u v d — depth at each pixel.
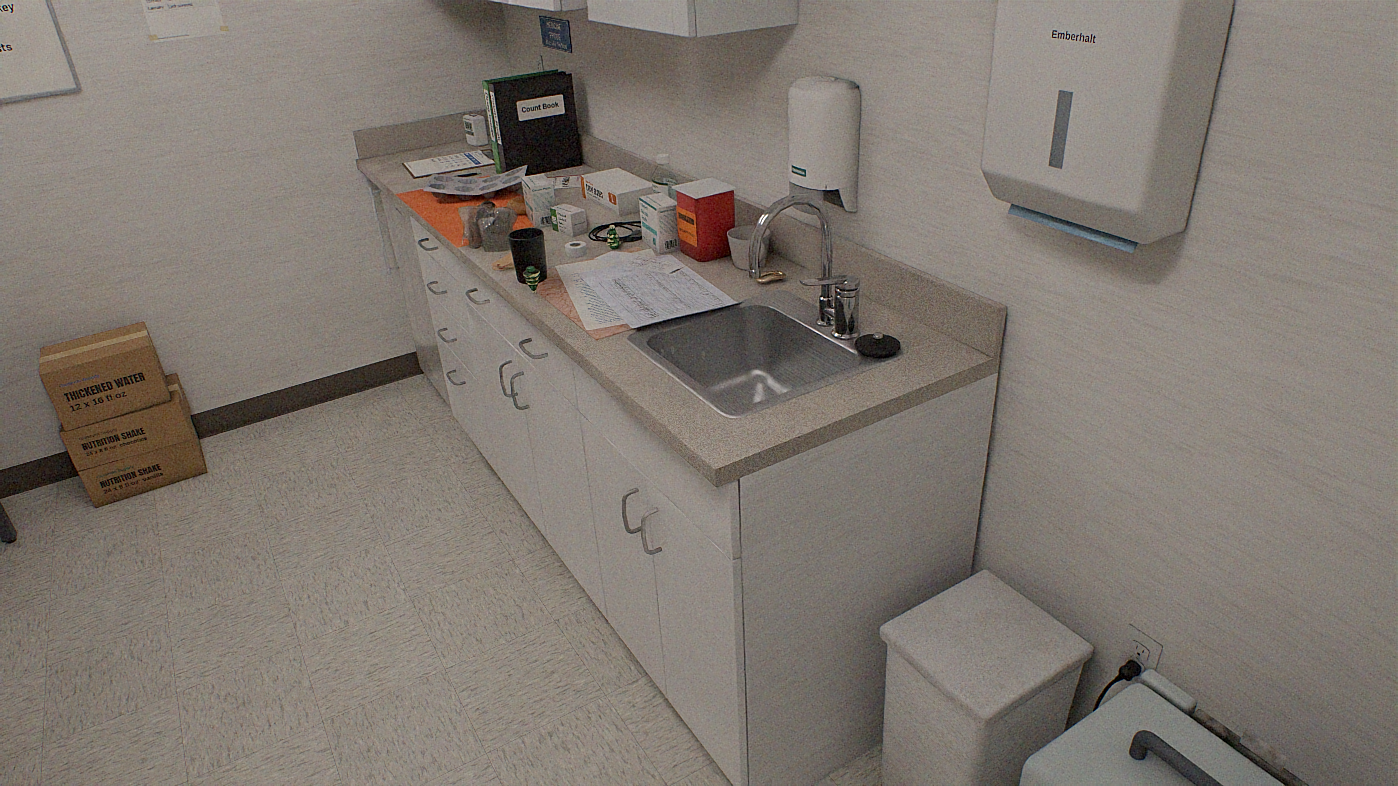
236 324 3.188
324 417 3.369
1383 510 1.130
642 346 1.711
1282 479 1.238
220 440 3.258
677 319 1.810
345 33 2.995
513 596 2.445
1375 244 1.047
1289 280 1.149
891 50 1.642
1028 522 1.706
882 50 1.662
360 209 3.260
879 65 1.680
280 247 3.163
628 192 2.404
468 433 2.990
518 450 2.460
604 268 2.078
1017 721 1.538
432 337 3.183
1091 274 1.415
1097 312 1.426
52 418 2.984
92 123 2.713
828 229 1.654
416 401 3.443
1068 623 1.692
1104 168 1.194
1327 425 1.161
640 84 2.511
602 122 2.799
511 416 2.413
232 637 2.351
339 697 2.154
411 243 3.013
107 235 2.858
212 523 2.807
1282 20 1.061
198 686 2.203
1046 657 1.562
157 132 2.818
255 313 3.209
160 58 2.741
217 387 3.241
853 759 1.930
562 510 2.253
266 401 3.356
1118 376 1.428
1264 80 1.100
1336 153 1.054
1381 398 1.093
